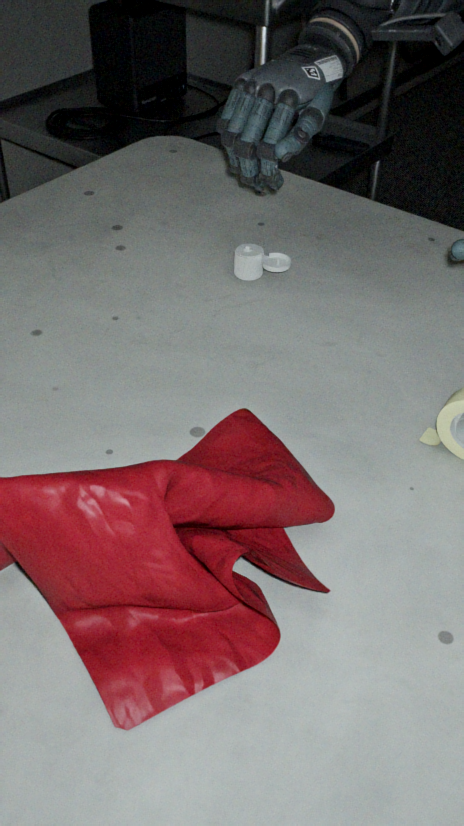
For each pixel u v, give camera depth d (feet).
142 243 2.693
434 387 2.144
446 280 2.551
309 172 4.889
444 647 1.546
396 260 2.639
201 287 2.495
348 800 1.325
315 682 1.485
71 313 2.375
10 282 2.496
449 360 2.235
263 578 1.661
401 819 1.304
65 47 6.524
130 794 1.326
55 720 1.420
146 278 2.528
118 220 2.811
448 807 1.319
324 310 2.411
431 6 2.860
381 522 1.782
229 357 2.227
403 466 1.916
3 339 2.271
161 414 2.042
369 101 10.023
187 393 2.106
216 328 2.330
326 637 1.558
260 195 2.976
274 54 8.814
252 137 2.282
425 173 8.817
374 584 1.655
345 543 1.735
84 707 1.440
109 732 1.405
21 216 2.820
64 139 5.196
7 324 2.327
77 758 1.370
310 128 2.264
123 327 2.326
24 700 1.448
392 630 1.572
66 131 5.247
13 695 1.455
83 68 6.765
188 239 2.719
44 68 6.447
